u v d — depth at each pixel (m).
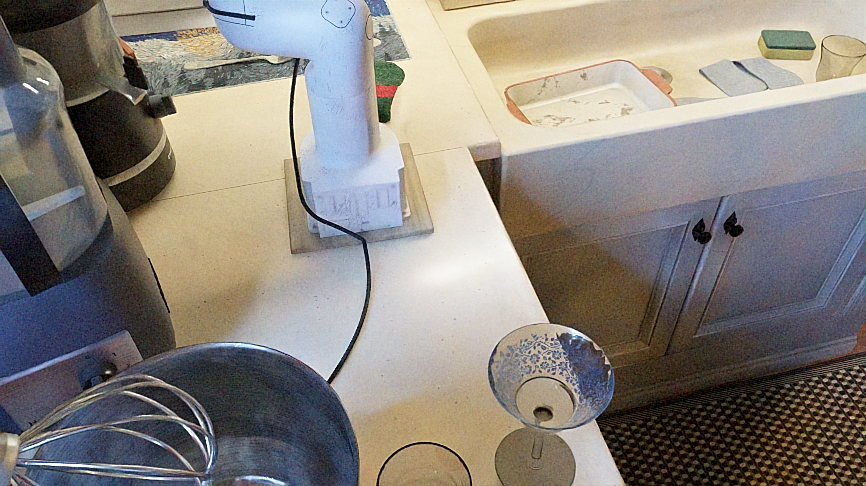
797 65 1.428
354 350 0.782
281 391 0.570
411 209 0.922
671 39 1.470
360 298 0.833
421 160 1.008
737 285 1.529
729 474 1.612
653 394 1.731
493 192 1.144
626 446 1.665
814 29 1.496
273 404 0.586
